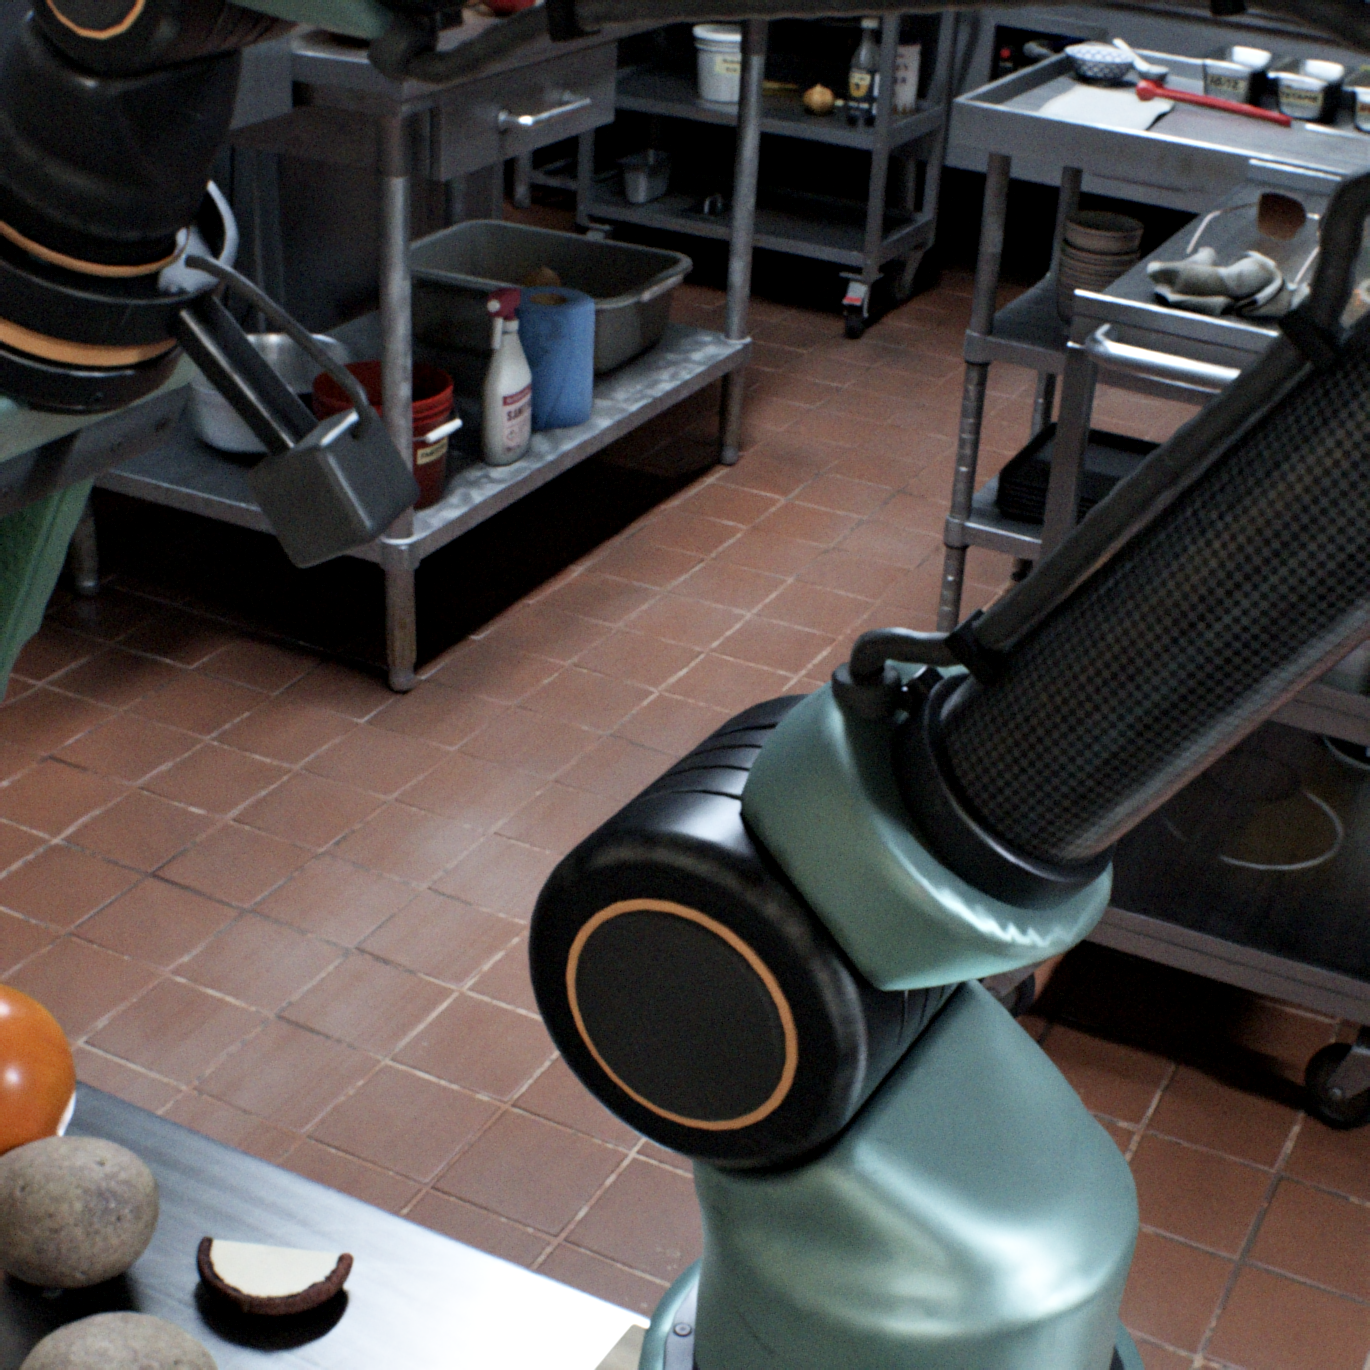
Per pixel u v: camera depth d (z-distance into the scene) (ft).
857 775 1.203
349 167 12.239
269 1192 2.645
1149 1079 7.813
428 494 10.004
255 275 11.527
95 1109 2.759
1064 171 10.506
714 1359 1.420
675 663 10.516
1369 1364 6.569
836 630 10.964
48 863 8.591
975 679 1.209
